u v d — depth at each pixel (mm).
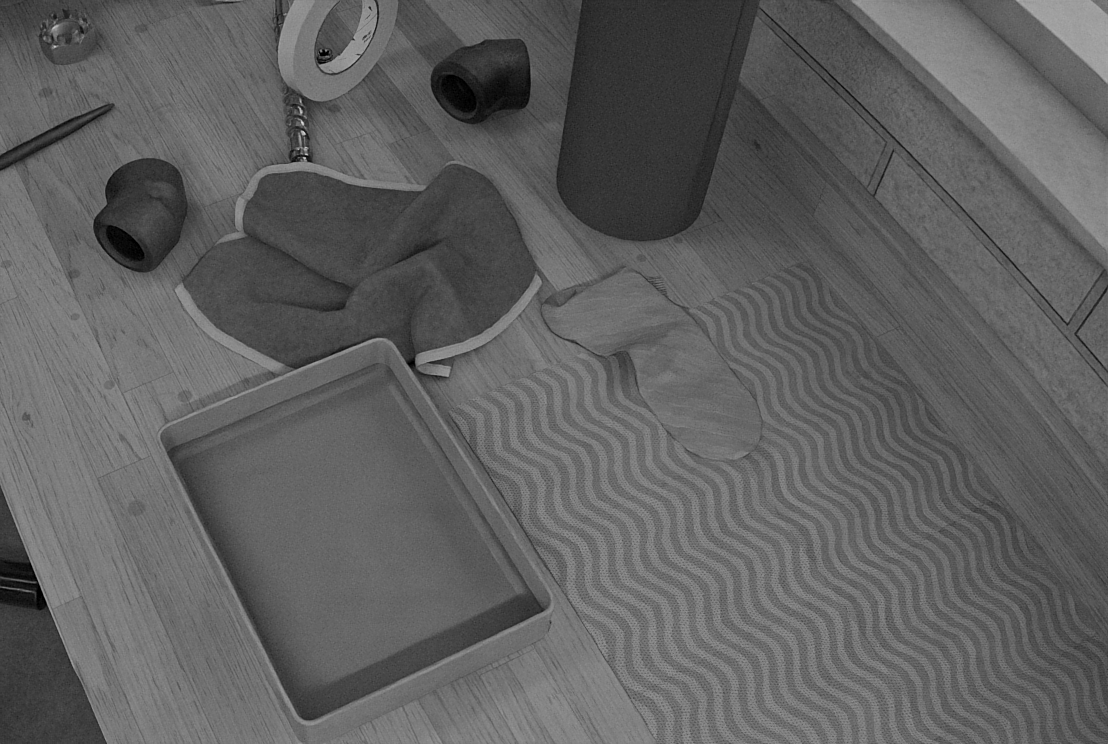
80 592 816
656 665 779
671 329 889
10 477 861
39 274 951
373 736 763
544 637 792
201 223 971
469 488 820
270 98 1042
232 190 988
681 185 900
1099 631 780
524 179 987
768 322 911
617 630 792
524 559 775
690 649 784
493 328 907
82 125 1028
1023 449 829
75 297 938
